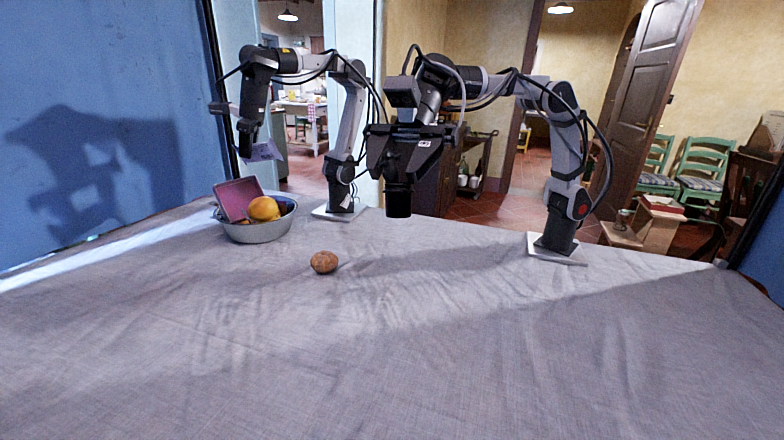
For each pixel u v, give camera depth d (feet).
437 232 2.971
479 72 1.810
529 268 2.454
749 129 9.790
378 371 1.547
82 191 2.548
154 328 1.749
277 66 2.295
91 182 2.587
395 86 1.384
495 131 12.112
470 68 1.805
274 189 11.389
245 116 2.394
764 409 1.436
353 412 1.354
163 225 2.898
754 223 2.373
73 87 2.381
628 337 1.817
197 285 2.111
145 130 2.917
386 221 3.155
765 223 2.373
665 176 10.264
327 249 2.608
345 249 2.619
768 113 9.307
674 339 1.816
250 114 2.390
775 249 2.300
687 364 1.655
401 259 2.507
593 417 1.372
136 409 1.332
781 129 8.787
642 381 1.549
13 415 1.291
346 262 2.437
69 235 2.511
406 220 3.195
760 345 1.797
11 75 2.081
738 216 9.607
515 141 12.199
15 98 2.115
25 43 2.118
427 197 8.119
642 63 9.278
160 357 1.575
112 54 2.594
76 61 2.372
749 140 9.884
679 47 7.411
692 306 2.098
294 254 2.517
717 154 9.984
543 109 2.034
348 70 2.713
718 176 10.087
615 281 2.333
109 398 1.372
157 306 1.911
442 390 1.465
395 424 1.314
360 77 2.622
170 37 2.993
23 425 1.257
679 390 1.510
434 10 9.947
